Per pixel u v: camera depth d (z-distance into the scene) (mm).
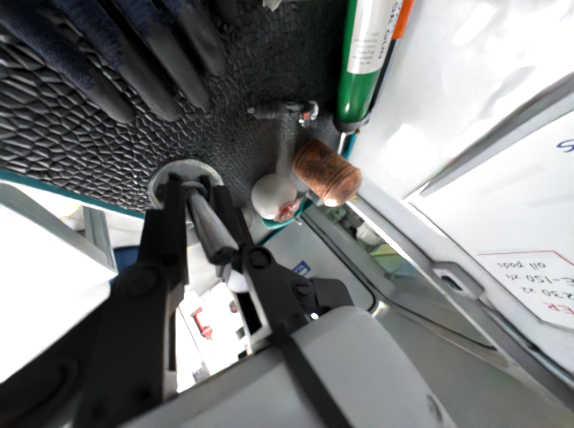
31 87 67
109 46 64
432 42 168
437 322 735
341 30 159
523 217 197
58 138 85
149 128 119
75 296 1198
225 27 102
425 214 365
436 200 314
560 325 237
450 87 185
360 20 130
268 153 243
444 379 533
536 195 171
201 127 148
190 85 101
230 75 130
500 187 202
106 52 65
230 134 175
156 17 69
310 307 56
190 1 71
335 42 167
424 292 1072
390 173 384
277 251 1635
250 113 172
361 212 558
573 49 108
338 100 224
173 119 110
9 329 976
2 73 61
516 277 256
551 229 177
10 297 215
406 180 357
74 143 92
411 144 289
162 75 96
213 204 68
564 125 126
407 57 200
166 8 71
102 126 98
